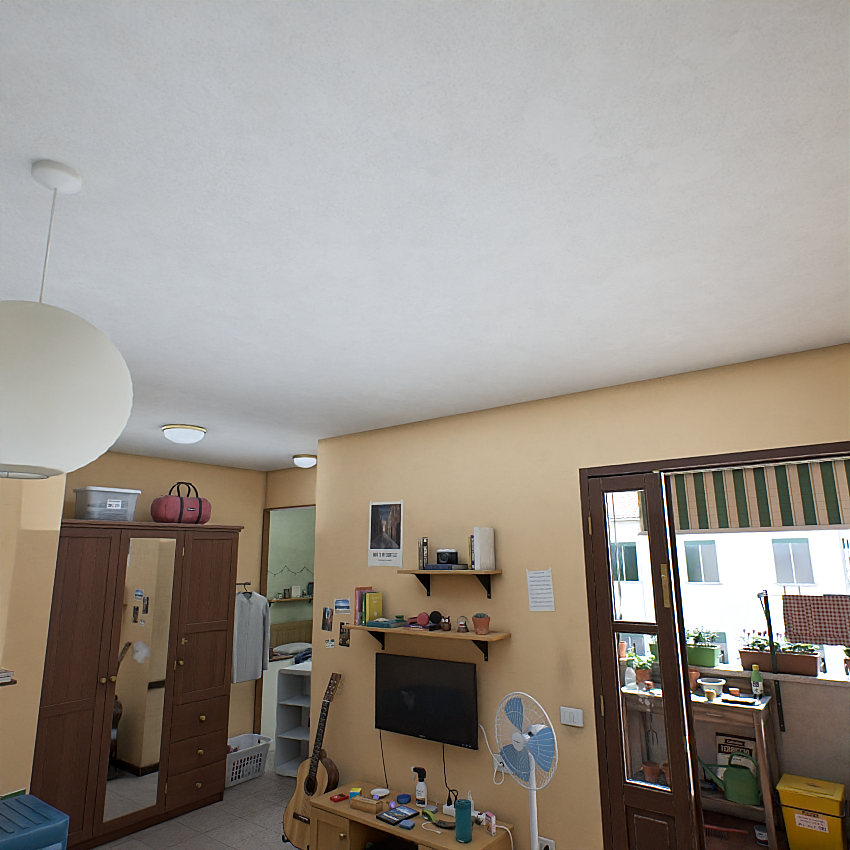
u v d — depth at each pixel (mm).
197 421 3850
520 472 3393
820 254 1782
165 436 4012
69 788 3810
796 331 2400
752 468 4743
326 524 4282
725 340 2493
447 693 3338
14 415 1099
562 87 1135
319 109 1184
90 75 1095
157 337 2388
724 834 3932
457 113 1199
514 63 1079
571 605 3087
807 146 1308
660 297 2068
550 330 2361
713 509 4872
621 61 1077
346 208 1521
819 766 4018
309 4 959
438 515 3693
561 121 1224
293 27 1001
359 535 4069
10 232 1614
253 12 972
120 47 1036
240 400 3351
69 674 3898
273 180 1405
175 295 2010
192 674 4567
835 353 2558
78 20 983
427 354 2624
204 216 1549
